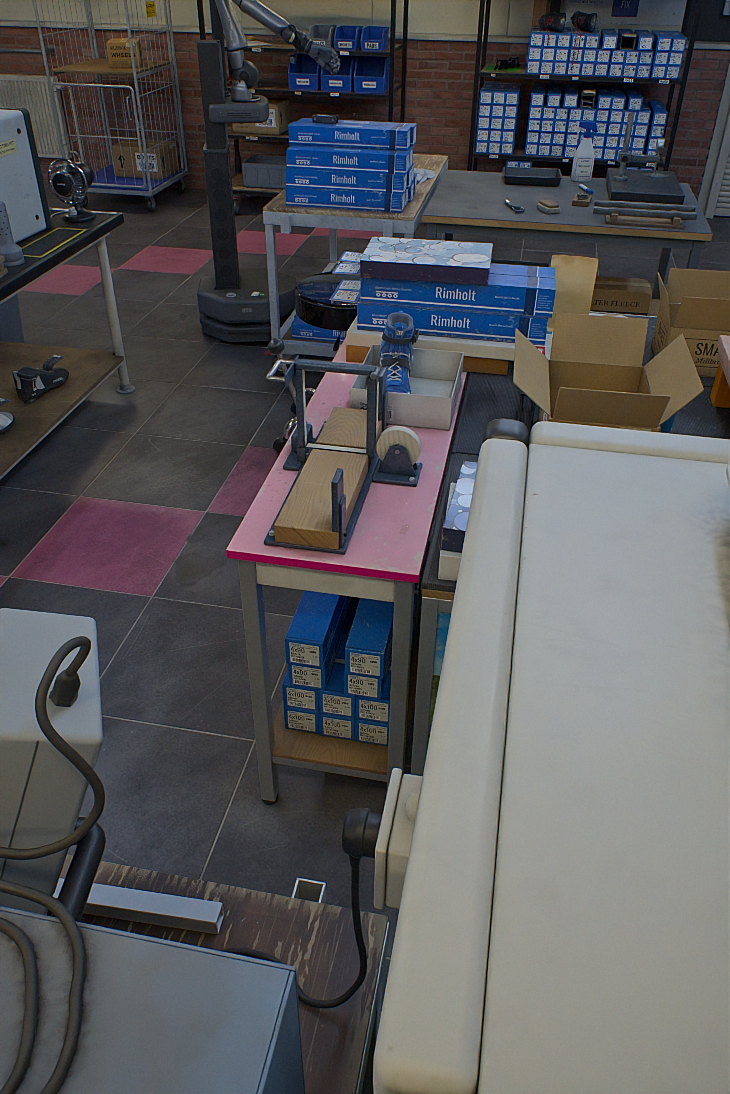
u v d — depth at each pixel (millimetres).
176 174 6643
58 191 3271
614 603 449
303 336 3911
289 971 483
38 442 3196
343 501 1527
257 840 1962
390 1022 272
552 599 452
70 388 3490
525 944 296
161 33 6347
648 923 303
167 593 2694
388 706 1880
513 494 530
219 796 2061
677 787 352
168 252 5581
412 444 1753
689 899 311
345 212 3492
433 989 279
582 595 455
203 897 1000
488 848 325
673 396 1689
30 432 3179
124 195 6783
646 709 388
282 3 6208
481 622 430
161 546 2900
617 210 3340
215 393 3873
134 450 3437
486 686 393
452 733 369
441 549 1496
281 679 2388
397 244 2235
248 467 3337
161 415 3689
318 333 3887
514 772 358
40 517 3035
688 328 2352
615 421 1662
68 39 6498
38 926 503
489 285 2120
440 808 338
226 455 3413
